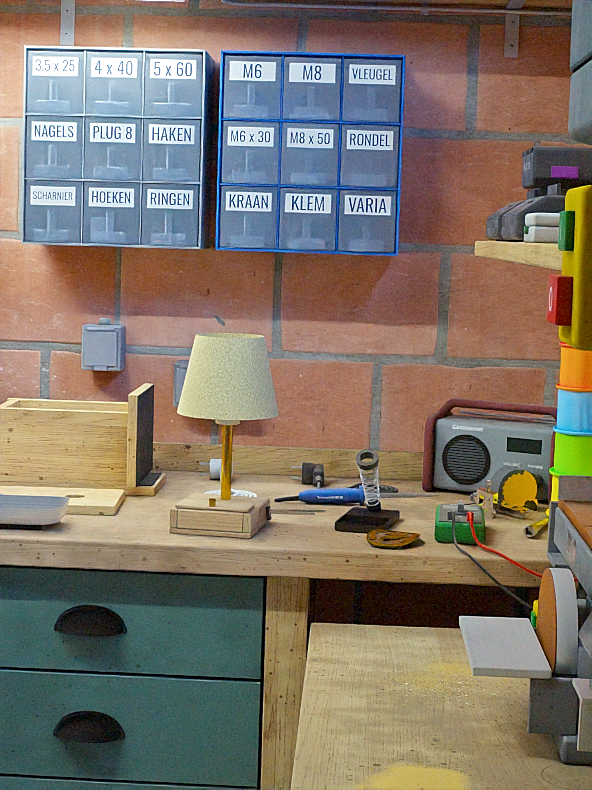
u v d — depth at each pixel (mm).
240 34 2490
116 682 2017
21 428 2308
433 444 2417
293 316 2540
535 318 2522
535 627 1681
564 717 1448
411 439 2555
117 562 1967
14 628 2015
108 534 2013
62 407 2429
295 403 2557
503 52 2474
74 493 2234
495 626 1599
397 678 1721
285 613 1995
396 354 2541
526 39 2469
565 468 2208
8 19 2505
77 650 2014
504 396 2540
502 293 2520
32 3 2502
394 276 2525
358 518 2138
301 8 2480
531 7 2463
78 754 2031
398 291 2527
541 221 1363
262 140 2359
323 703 1620
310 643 1859
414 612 2591
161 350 2560
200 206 2375
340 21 2479
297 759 1444
